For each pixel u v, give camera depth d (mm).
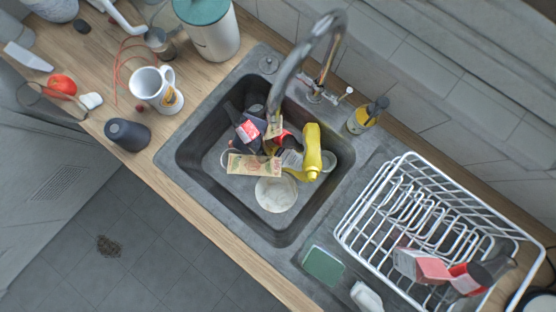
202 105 641
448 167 614
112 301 1409
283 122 813
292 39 654
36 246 1396
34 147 983
